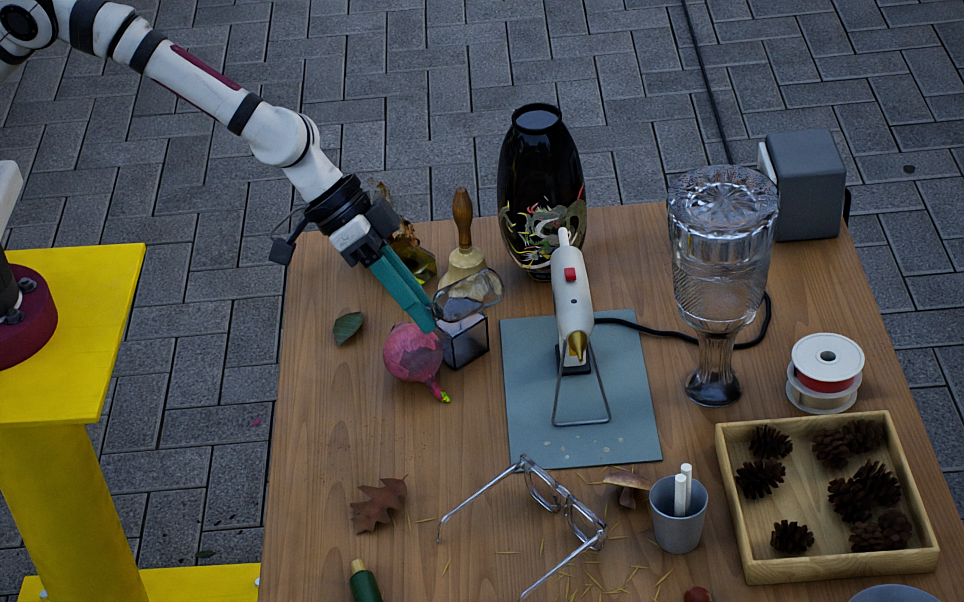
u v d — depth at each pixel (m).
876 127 3.418
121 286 1.902
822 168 1.794
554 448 1.616
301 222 1.509
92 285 1.908
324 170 1.480
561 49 3.798
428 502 1.574
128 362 2.992
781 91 3.575
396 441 1.647
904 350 2.843
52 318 1.835
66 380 1.771
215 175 3.481
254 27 4.009
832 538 1.487
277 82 3.786
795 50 3.702
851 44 3.711
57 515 1.997
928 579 1.448
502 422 1.657
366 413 1.686
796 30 3.776
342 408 1.695
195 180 3.471
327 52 3.878
